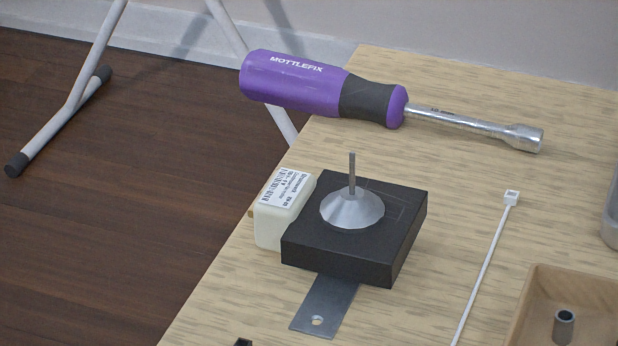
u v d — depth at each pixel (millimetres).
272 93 694
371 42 2157
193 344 551
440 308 567
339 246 562
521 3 2000
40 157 2053
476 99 712
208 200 1947
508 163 659
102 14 2331
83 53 2332
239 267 594
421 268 591
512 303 569
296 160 665
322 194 594
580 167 655
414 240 587
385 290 578
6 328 1711
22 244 1865
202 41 2278
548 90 718
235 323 562
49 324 1718
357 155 668
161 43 2305
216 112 2153
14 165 1991
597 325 551
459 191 640
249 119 2133
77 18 2360
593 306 556
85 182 1992
